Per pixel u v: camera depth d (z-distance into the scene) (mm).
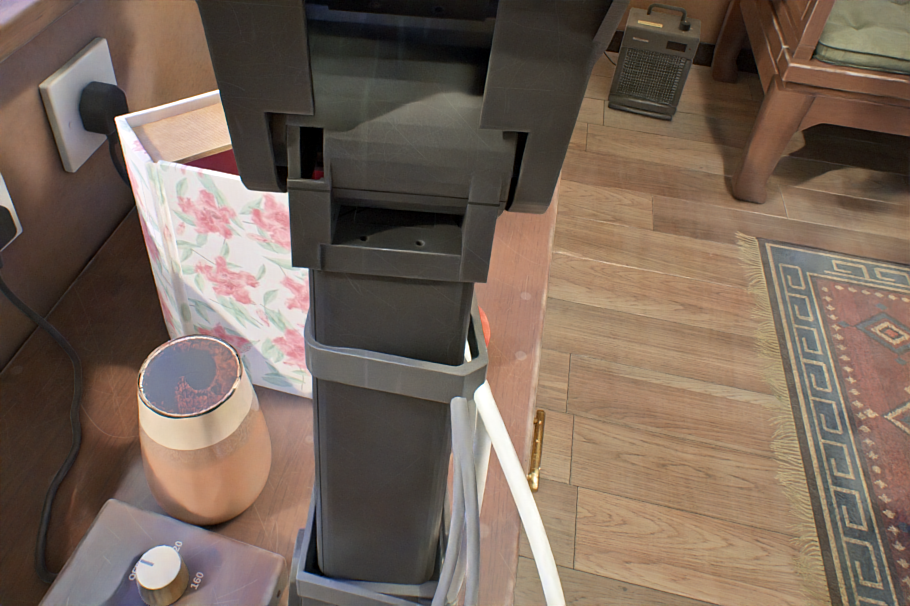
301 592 319
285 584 461
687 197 2018
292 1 152
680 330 1651
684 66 2186
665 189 2040
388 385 242
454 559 281
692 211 1973
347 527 301
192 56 829
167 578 418
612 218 1935
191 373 442
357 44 187
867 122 1793
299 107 177
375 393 252
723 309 1707
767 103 1849
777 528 1309
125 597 428
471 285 225
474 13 185
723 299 1731
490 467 542
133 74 714
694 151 2188
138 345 610
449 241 213
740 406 1503
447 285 221
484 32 190
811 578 1242
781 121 1831
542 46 157
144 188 481
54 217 632
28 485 514
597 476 1368
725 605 1205
